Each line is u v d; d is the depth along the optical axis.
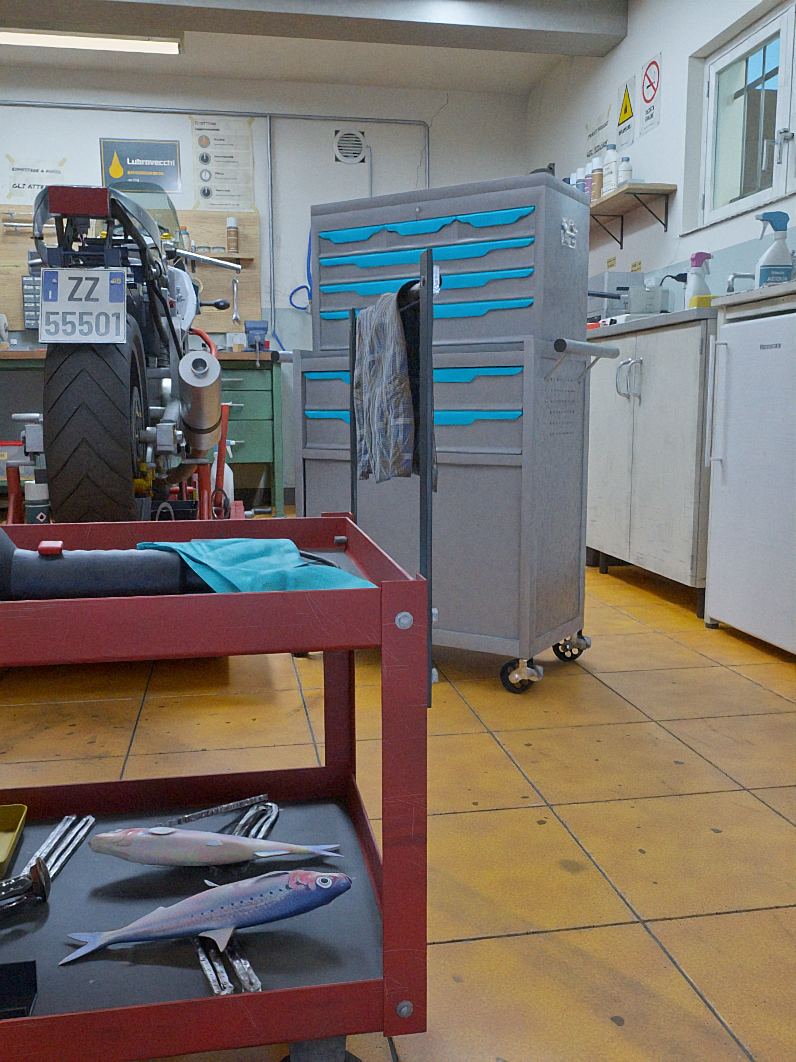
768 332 2.234
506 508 1.988
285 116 5.476
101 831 1.010
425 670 0.660
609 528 3.214
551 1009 0.967
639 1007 0.970
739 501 2.383
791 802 1.466
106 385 1.981
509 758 1.652
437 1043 0.916
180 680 2.126
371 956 0.779
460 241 2.028
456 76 5.409
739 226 3.415
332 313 2.226
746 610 2.364
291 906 0.794
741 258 3.408
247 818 1.026
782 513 2.198
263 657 2.317
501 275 1.987
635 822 1.398
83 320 1.987
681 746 1.707
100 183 5.381
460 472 2.036
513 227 1.967
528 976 1.023
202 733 1.783
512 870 1.256
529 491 1.943
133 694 2.024
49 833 1.005
